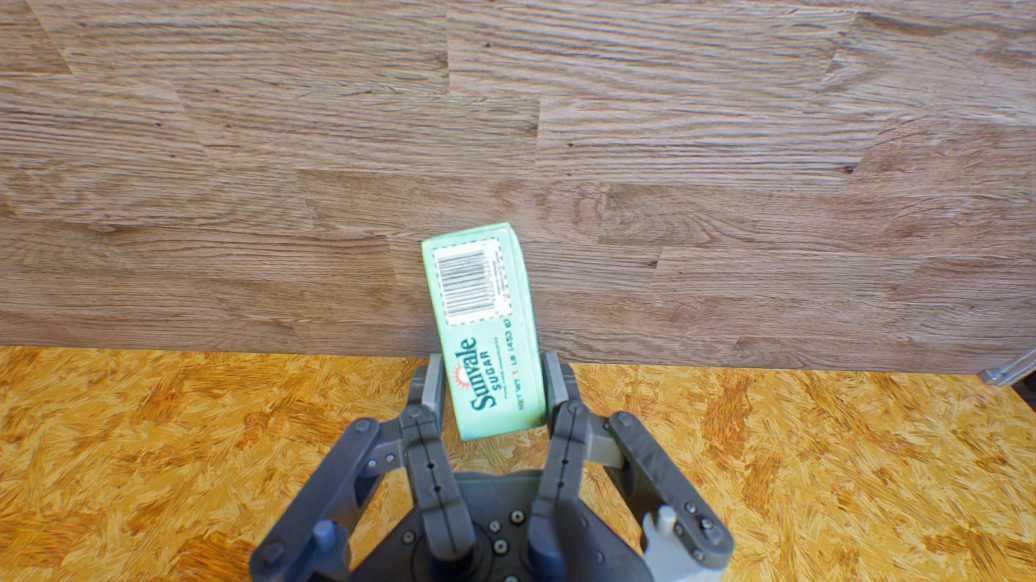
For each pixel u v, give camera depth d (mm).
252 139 399
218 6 323
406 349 629
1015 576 478
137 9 325
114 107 377
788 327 593
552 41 340
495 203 449
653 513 137
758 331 599
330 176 426
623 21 330
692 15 328
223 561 450
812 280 529
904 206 451
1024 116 383
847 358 645
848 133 394
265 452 533
